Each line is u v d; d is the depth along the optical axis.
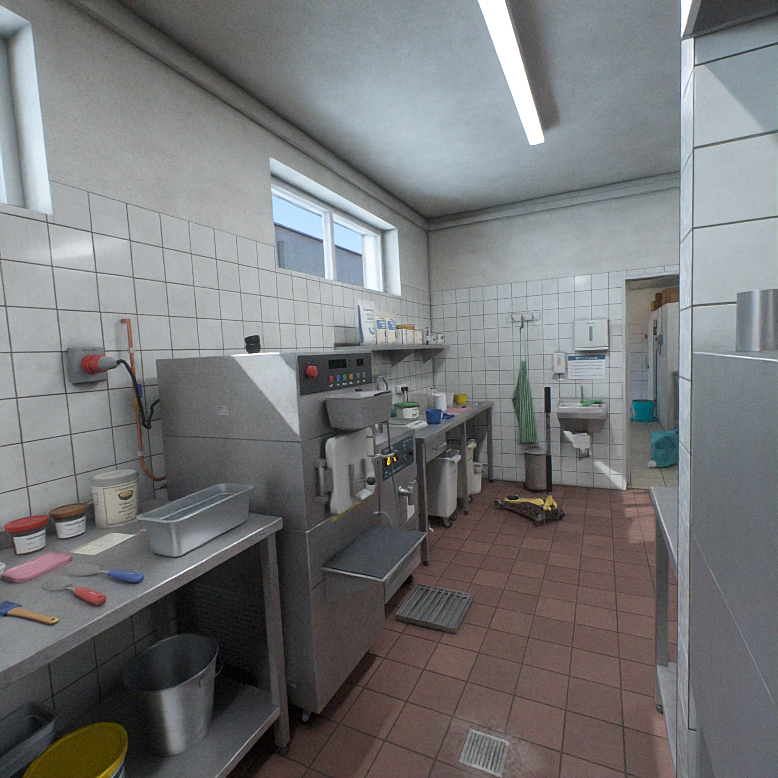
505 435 4.734
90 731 1.262
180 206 2.029
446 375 4.956
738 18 0.788
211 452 1.734
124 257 1.783
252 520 1.534
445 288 4.870
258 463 1.632
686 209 0.913
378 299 3.809
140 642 1.832
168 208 1.973
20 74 1.554
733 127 0.817
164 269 1.947
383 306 3.895
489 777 1.480
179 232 2.016
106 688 1.705
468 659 2.048
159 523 1.248
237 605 1.749
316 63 2.202
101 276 1.700
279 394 1.558
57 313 1.563
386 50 2.133
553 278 4.382
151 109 1.902
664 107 2.781
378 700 1.832
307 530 1.567
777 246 0.806
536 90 2.528
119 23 1.737
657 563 1.652
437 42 2.095
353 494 1.732
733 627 0.605
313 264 7.873
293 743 1.647
